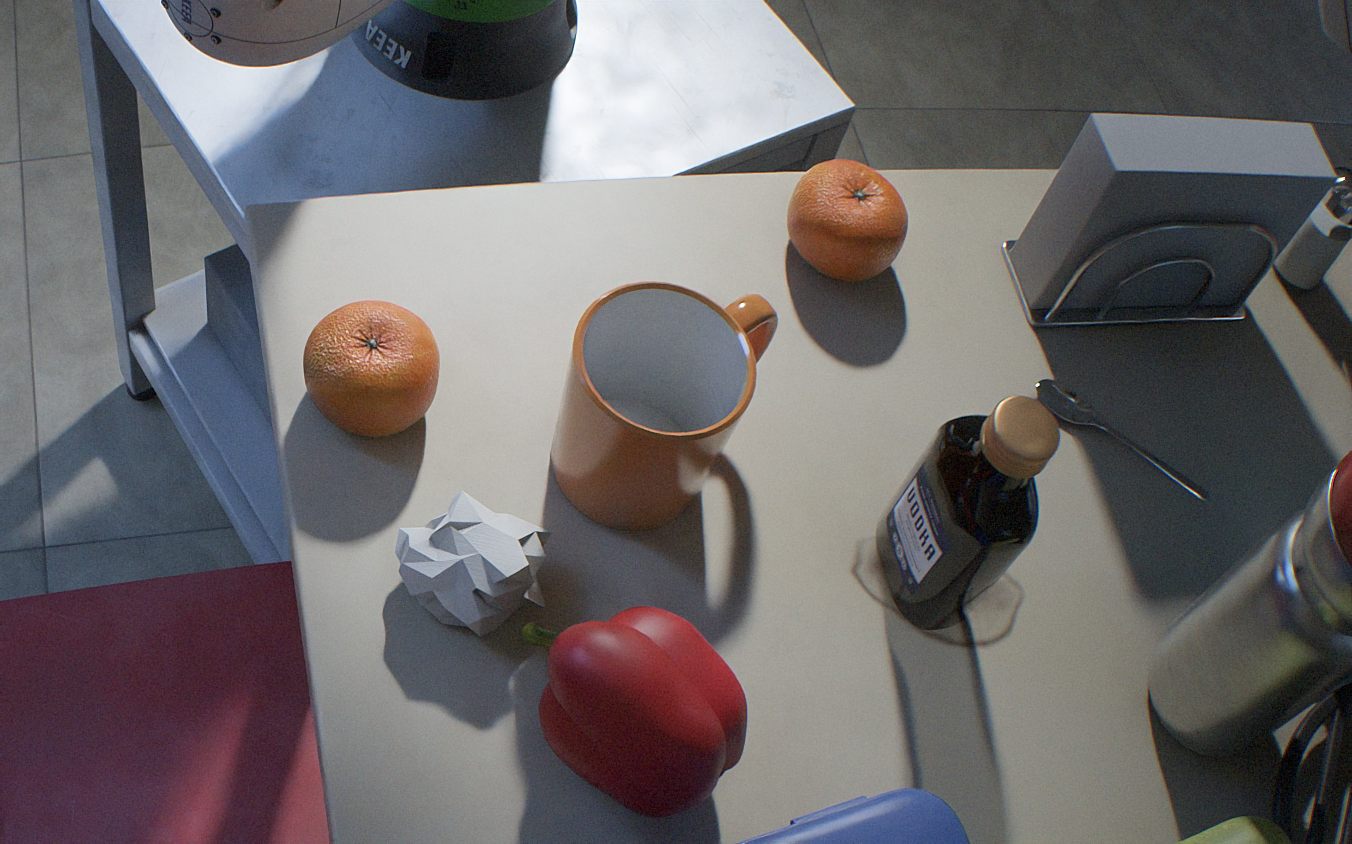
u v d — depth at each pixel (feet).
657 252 2.770
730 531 2.578
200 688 3.479
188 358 4.933
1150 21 6.225
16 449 5.378
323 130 3.473
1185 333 2.740
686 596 2.537
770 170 3.628
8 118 5.882
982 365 2.701
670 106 3.514
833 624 2.522
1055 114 5.989
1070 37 6.157
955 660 2.501
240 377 4.910
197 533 5.270
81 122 5.873
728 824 2.406
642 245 2.775
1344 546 1.890
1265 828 2.173
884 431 2.649
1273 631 2.092
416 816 2.411
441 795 2.422
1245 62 6.170
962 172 2.856
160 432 5.401
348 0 2.785
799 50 3.590
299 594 2.542
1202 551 2.577
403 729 2.458
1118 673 2.494
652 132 3.485
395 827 2.405
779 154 3.579
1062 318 2.727
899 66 6.046
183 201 5.739
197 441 4.886
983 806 2.414
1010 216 2.822
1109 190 2.399
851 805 2.179
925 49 6.087
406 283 2.740
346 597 2.534
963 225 2.811
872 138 5.901
